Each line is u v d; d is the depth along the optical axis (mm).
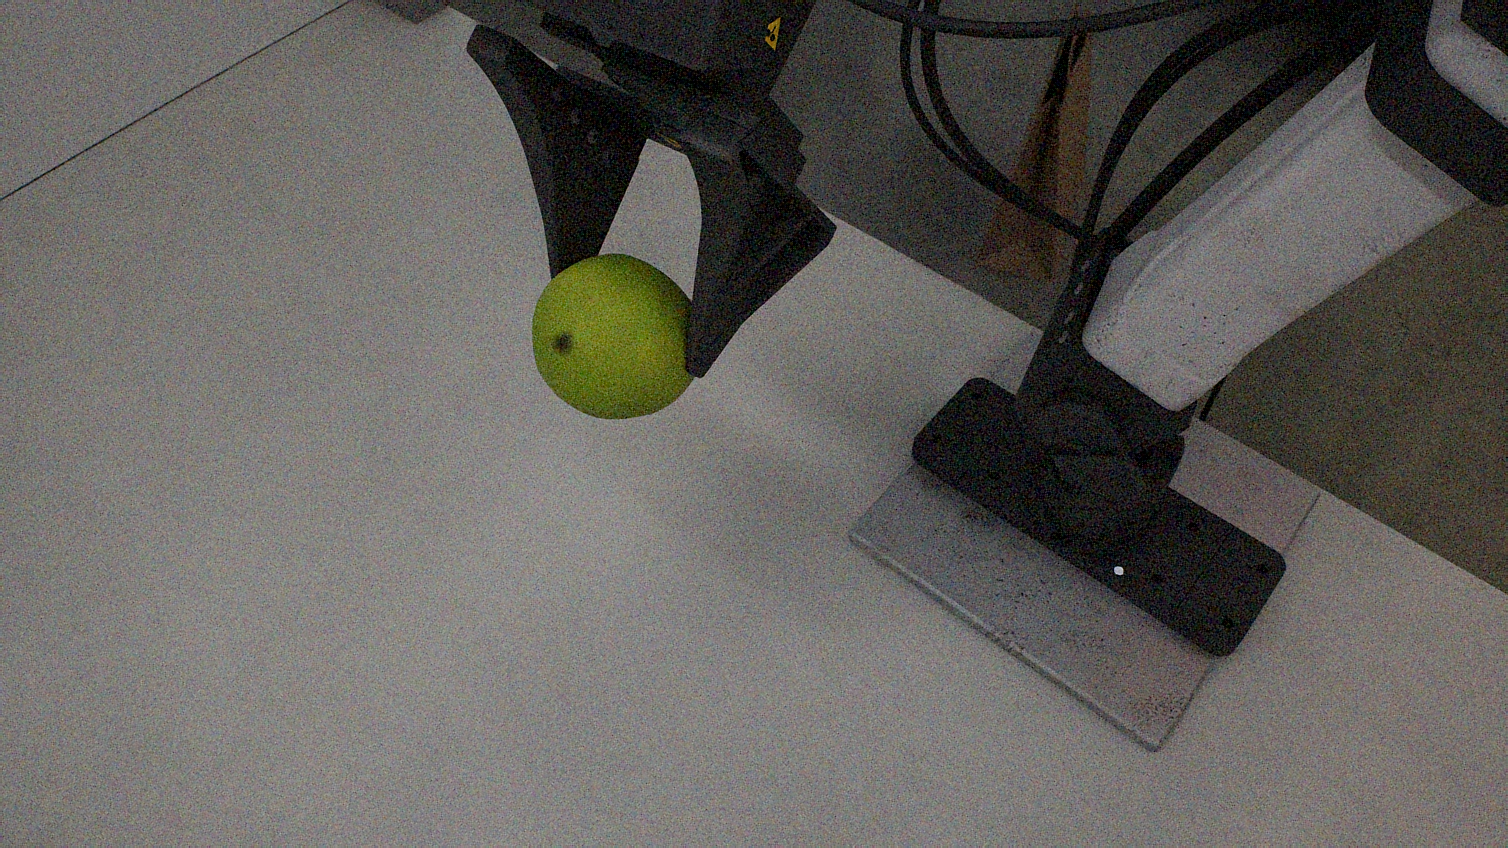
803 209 395
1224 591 548
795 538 598
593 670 555
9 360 696
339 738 536
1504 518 1388
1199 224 409
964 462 601
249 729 540
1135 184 1794
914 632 562
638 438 643
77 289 733
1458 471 1435
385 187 786
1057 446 498
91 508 624
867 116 1920
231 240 757
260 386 676
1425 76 309
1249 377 1542
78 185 800
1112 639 545
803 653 557
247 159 811
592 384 409
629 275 413
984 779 515
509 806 514
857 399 655
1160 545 565
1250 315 413
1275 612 562
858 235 740
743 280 407
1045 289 1656
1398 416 1493
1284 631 556
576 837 504
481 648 564
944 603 566
